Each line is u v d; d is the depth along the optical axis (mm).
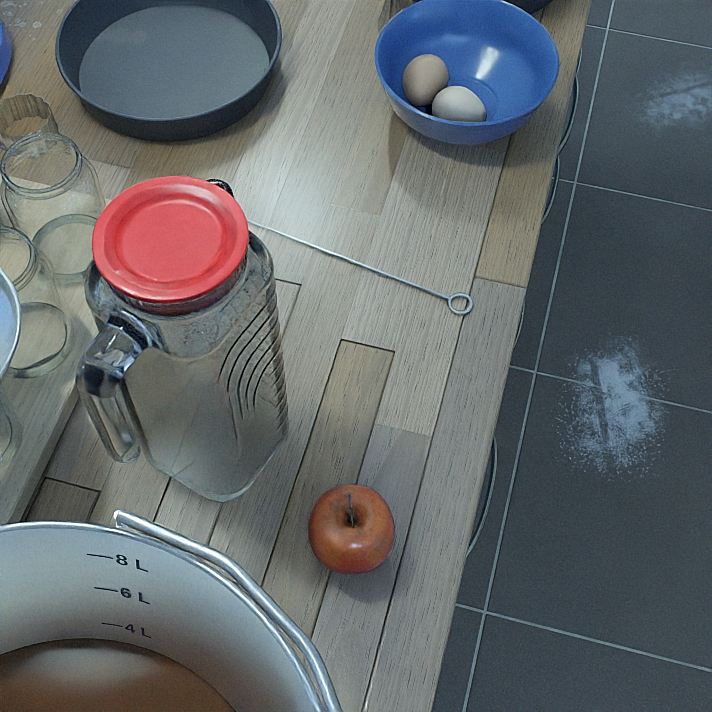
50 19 1052
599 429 1857
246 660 587
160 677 638
